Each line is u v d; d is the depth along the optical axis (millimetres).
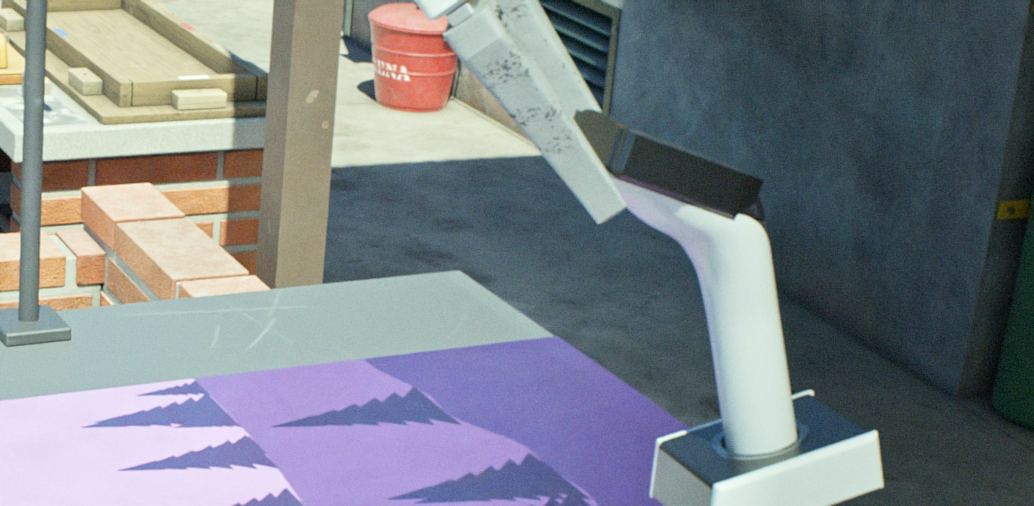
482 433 1587
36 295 1734
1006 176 3792
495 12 716
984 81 3800
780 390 795
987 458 3697
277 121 3037
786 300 4475
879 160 4151
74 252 3169
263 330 1776
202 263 2933
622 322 4299
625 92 5096
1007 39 3719
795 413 829
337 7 2957
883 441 3758
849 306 4302
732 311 785
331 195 5041
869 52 4142
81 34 4352
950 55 3890
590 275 4571
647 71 4988
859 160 4217
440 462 1534
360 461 1531
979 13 3789
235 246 3982
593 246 4764
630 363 4082
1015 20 3690
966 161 3881
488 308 1849
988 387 3999
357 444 1560
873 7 4110
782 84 4455
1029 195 3834
